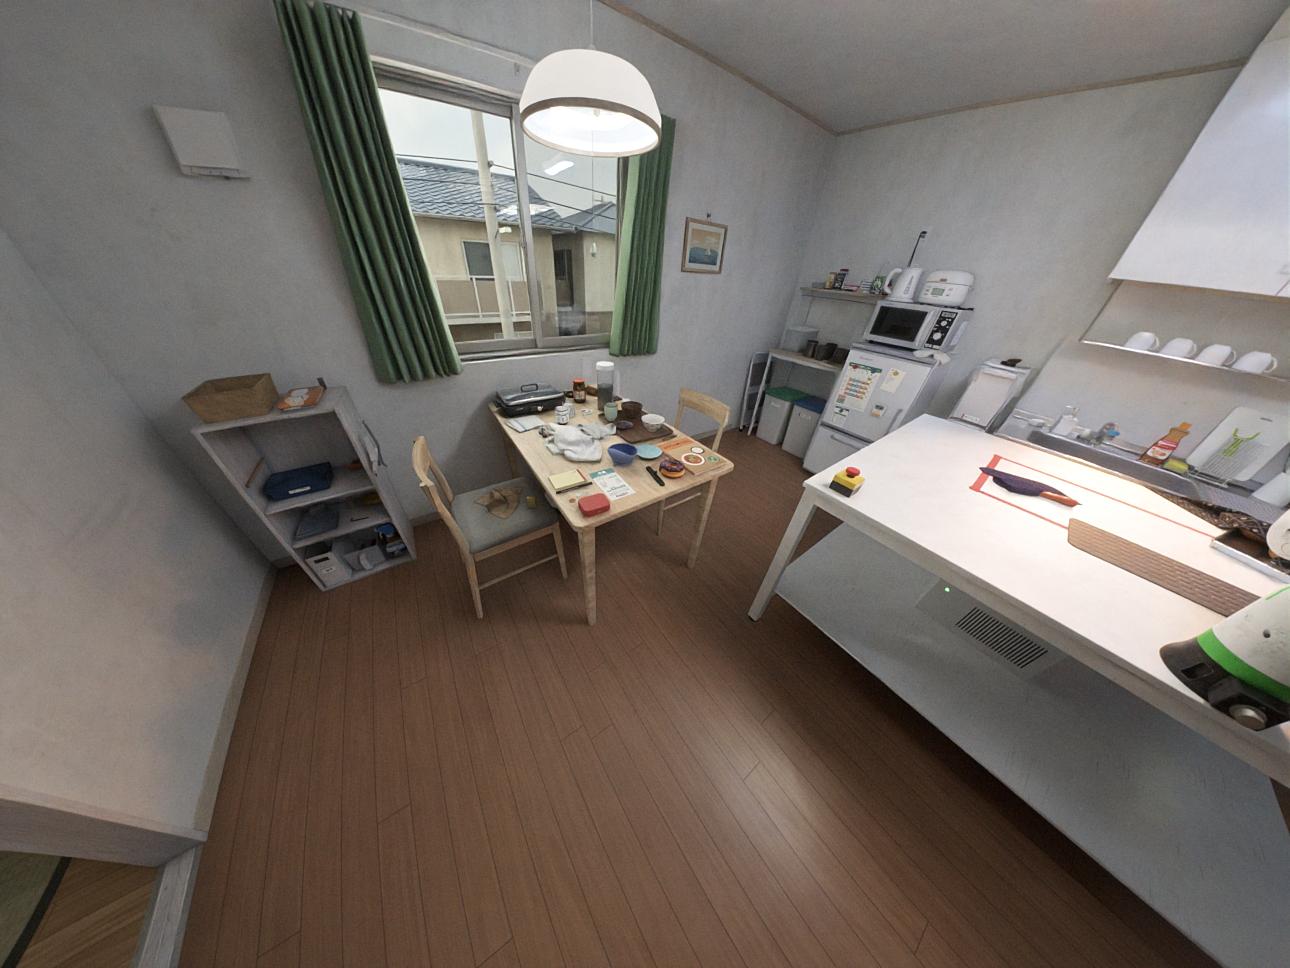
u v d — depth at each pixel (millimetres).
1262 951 534
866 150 2070
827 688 1219
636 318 1950
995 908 737
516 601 1475
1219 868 633
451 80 1092
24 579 588
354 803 862
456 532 1112
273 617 1312
